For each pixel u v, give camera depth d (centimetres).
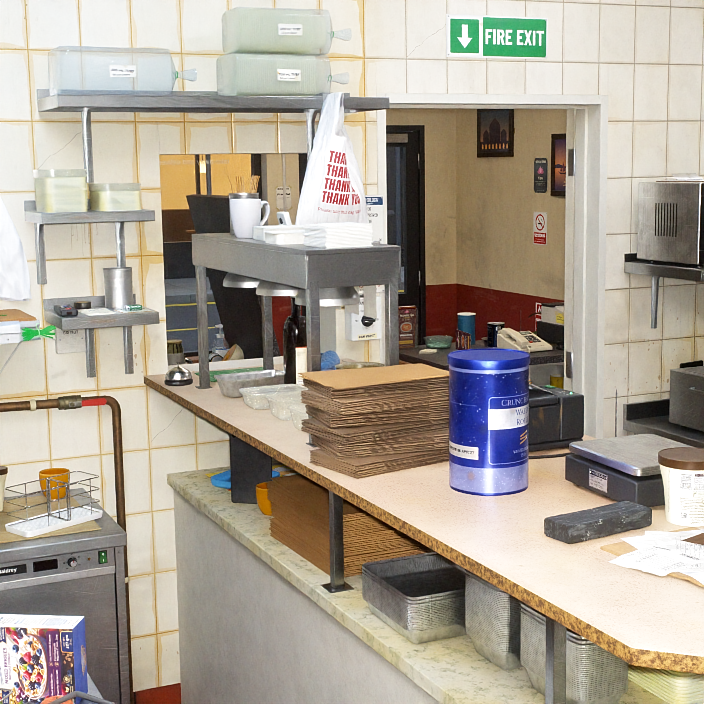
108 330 378.4
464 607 249.5
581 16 433.6
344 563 289.2
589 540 209.4
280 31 363.7
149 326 383.6
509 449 237.7
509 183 783.6
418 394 264.2
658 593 183.3
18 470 372.6
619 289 455.9
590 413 461.9
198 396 347.8
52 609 329.1
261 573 321.2
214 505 353.5
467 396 237.0
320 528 294.5
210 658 369.5
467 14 415.0
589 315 457.6
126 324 352.9
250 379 343.4
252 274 309.8
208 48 379.9
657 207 437.8
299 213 359.2
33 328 339.9
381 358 418.3
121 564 334.7
